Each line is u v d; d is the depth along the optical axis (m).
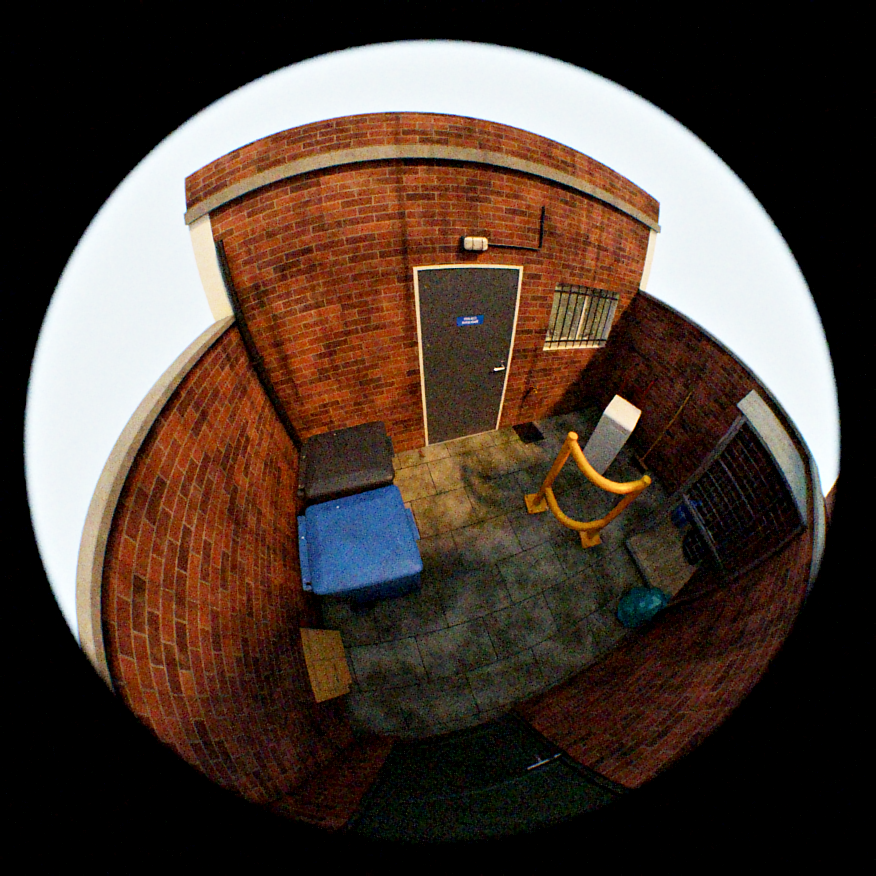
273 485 1.786
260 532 1.387
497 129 0.741
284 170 0.718
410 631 1.756
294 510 2.072
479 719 1.146
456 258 1.633
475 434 3.270
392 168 0.974
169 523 0.619
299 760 0.370
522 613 1.805
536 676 1.375
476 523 2.448
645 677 0.627
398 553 1.287
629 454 2.924
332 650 1.478
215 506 0.994
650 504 2.366
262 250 1.145
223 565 0.896
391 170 0.986
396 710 1.231
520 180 1.143
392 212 1.251
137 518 0.439
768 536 0.532
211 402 1.115
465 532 2.388
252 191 0.758
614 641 1.431
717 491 1.567
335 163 0.812
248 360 1.651
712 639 0.411
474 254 1.632
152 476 0.578
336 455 1.768
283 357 1.823
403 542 1.337
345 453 1.779
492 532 2.372
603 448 2.446
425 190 1.161
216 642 0.574
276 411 2.147
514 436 3.227
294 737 0.520
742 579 0.569
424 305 1.887
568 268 1.833
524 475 2.810
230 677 0.506
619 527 2.242
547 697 1.120
